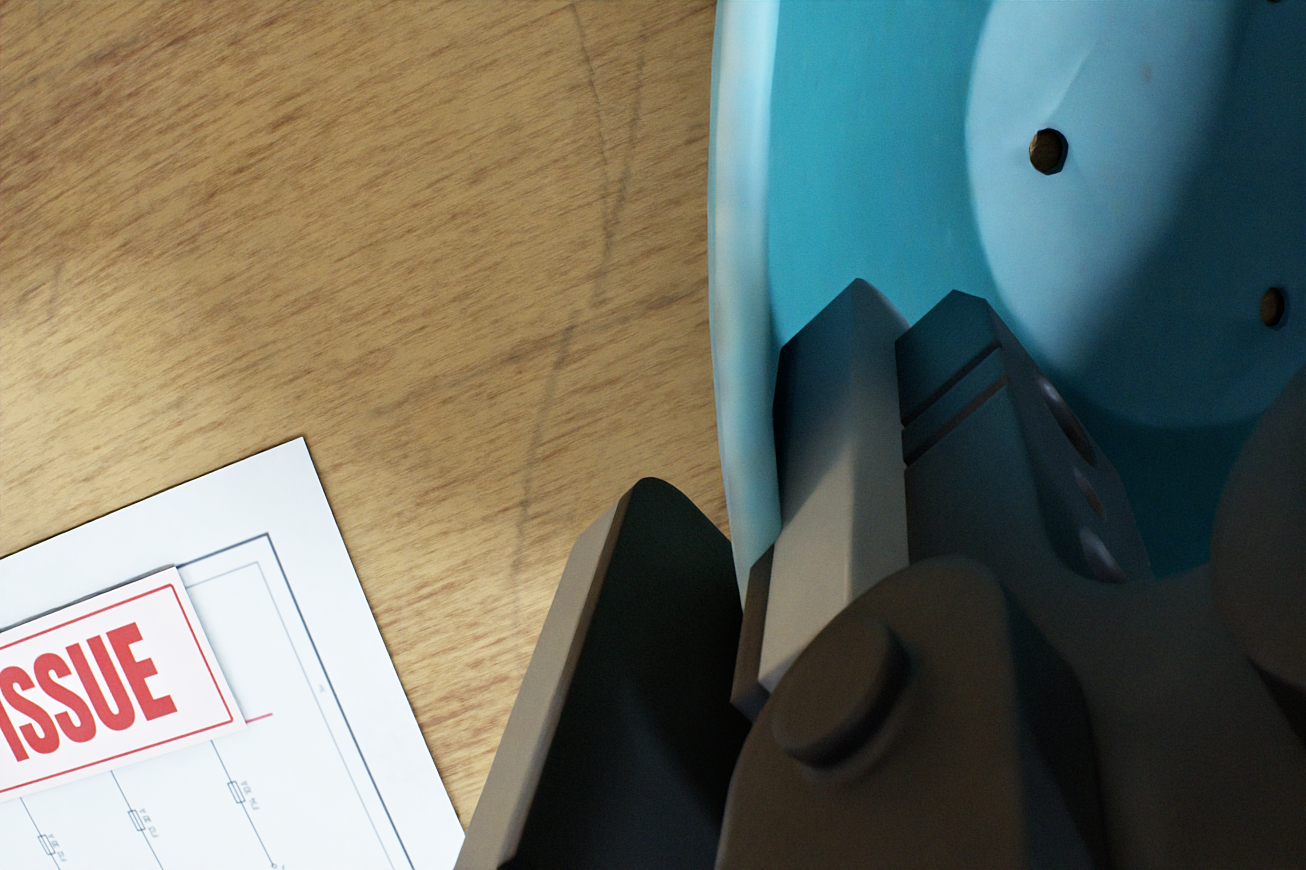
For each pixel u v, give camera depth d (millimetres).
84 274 169
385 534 183
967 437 53
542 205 167
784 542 52
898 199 141
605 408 176
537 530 182
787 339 97
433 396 176
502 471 179
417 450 178
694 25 159
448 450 178
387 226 168
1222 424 170
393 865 201
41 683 190
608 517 81
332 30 159
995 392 55
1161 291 165
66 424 177
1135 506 162
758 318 50
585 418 177
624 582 73
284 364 174
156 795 197
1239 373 168
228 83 161
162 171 165
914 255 145
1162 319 166
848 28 116
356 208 167
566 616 73
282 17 158
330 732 193
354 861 201
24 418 177
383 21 159
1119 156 159
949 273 154
